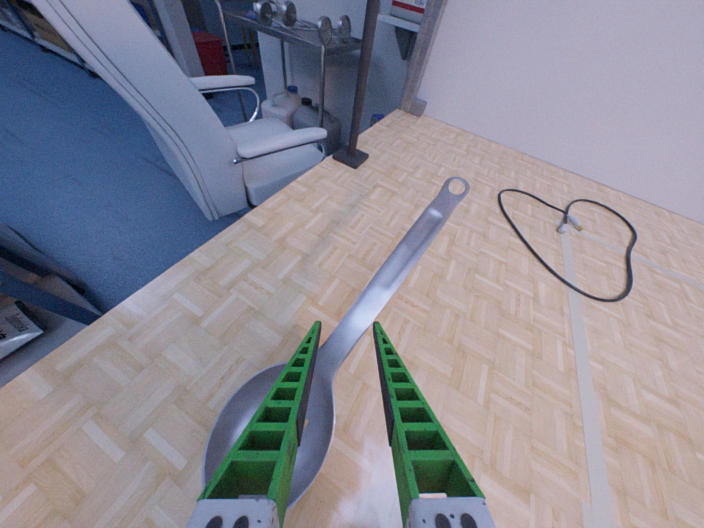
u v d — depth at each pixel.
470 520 0.063
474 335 0.272
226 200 0.830
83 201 1.289
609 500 0.196
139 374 0.197
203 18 2.870
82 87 2.049
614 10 0.419
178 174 0.786
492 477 0.193
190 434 0.179
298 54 1.445
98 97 1.988
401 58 1.156
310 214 0.352
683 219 0.551
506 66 0.539
